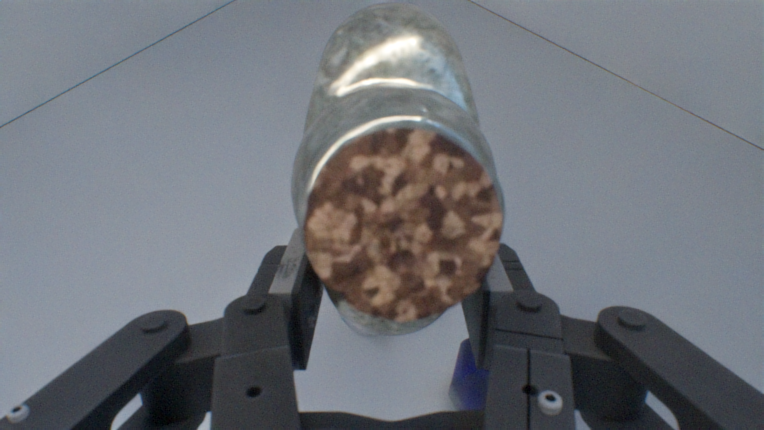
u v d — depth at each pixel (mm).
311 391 369
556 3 554
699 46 478
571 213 455
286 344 90
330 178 53
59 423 74
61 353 386
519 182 475
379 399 366
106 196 468
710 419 73
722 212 455
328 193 53
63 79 538
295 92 545
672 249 434
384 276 55
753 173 480
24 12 474
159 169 486
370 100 83
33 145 504
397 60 104
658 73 523
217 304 408
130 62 573
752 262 427
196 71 564
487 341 112
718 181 475
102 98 541
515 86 548
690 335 391
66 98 541
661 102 534
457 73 105
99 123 520
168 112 529
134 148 501
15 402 366
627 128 513
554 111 527
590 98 538
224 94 544
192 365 95
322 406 363
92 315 403
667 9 477
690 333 392
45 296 412
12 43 482
